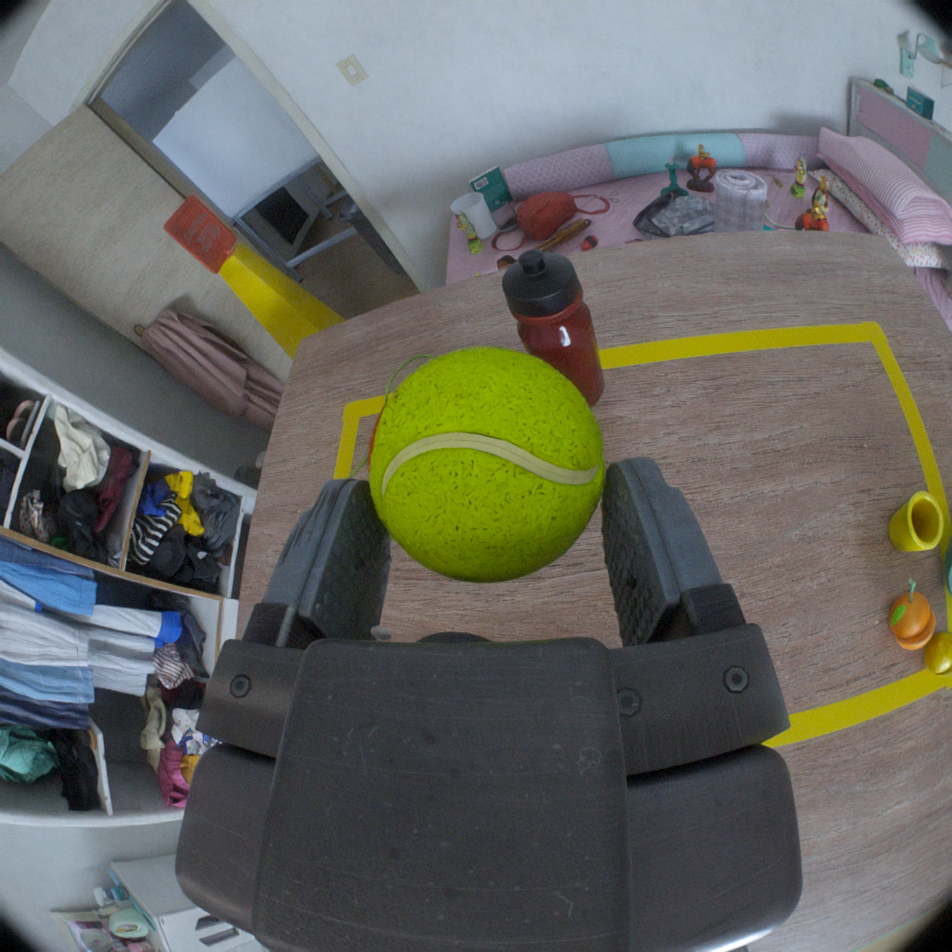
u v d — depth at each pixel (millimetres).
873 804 130
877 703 187
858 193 567
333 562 85
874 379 297
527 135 1097
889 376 286
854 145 492
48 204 588
